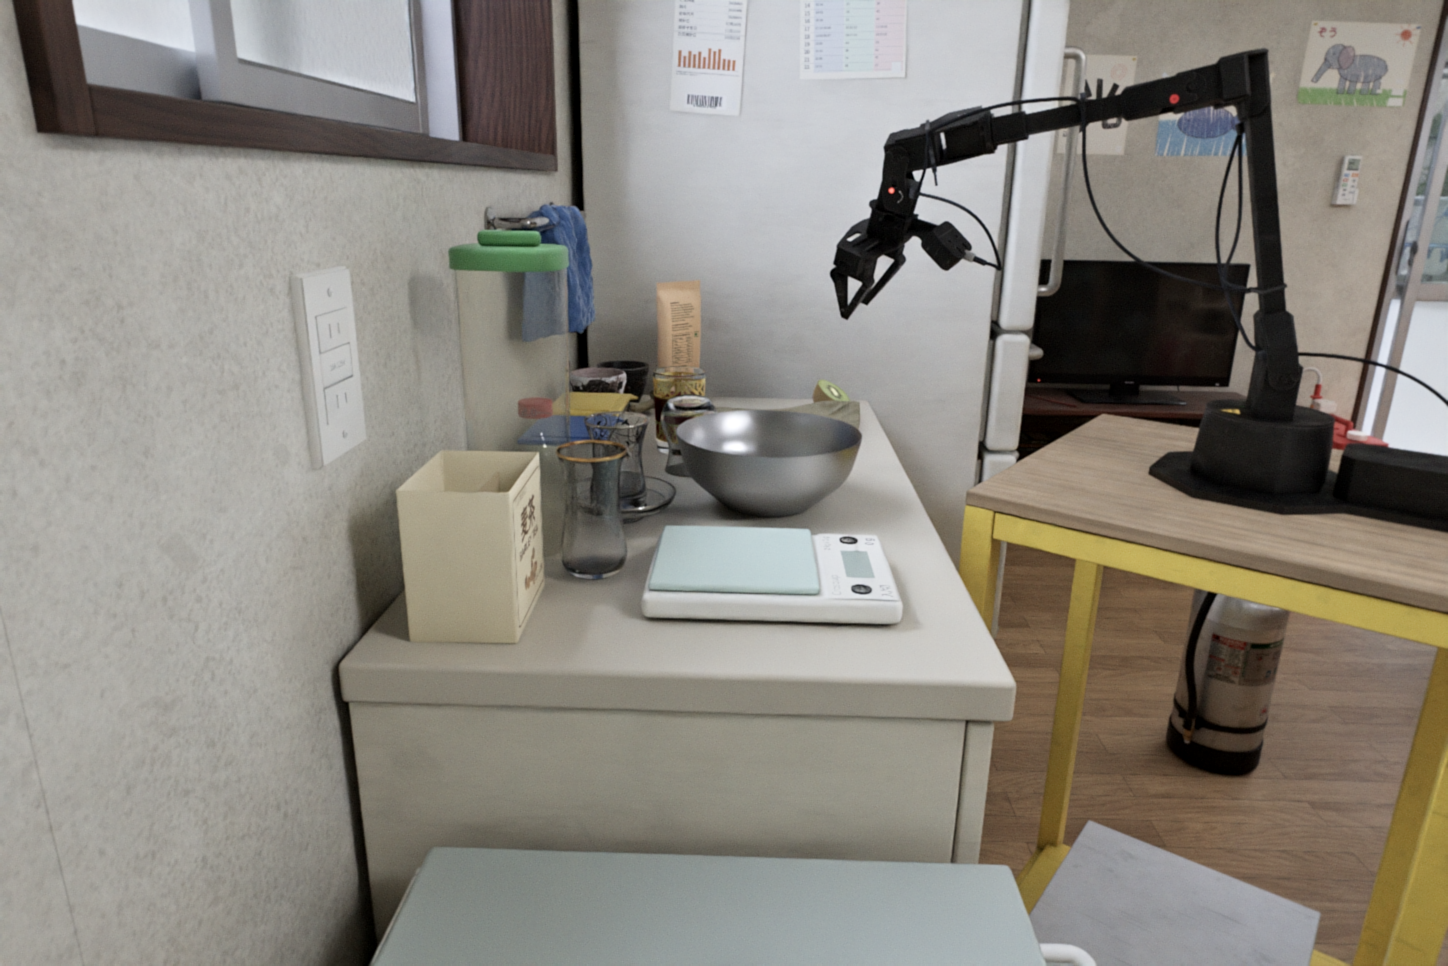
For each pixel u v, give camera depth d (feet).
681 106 4.405
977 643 2.170
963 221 4.535
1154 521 2.983
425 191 2.563
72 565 1.256
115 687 1.348
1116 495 3.233
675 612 2.224
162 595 1.452
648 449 3.708
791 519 2.957
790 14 4.284
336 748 2.089
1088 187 3.296
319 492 1.974
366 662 2.031
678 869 2.026
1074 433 4.057
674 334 4.292
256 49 2.397
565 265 2.465
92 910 1.312
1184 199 11.344
